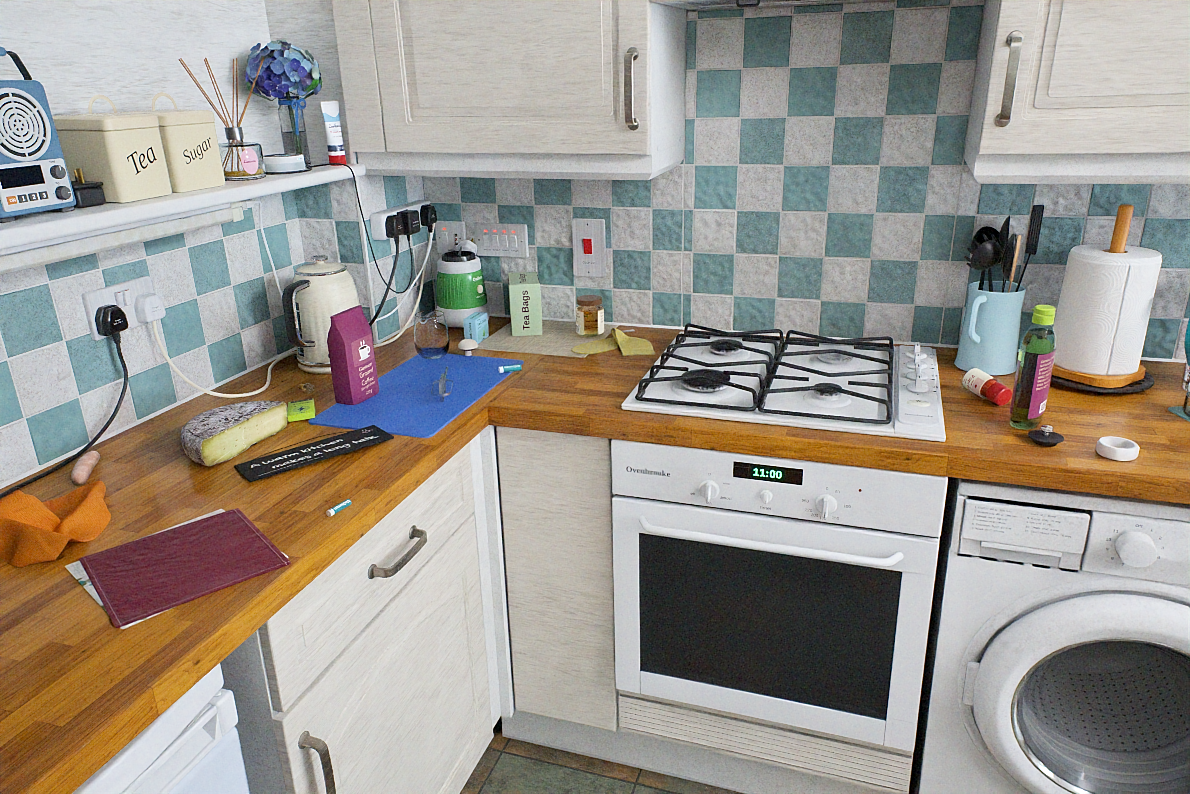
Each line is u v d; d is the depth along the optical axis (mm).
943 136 1824
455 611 1682
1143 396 1655
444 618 1639
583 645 1843
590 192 2108
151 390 1678
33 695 938
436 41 1776
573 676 1881
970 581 1528
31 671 975
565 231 2163
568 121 1749
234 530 1251
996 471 1417
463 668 1742
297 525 1264
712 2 1728
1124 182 1510
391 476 1408
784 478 1541
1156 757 1595
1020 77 1476
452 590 1668
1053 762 1573
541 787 1958
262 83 1789
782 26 1848
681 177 2025
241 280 1882
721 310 2105
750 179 1977
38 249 1266
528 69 1736
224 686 1216
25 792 814
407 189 2172
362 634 1373
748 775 1910
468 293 2156
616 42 1666
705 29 1898
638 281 2148
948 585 1544
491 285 2282
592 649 1839
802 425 1548
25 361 1432
